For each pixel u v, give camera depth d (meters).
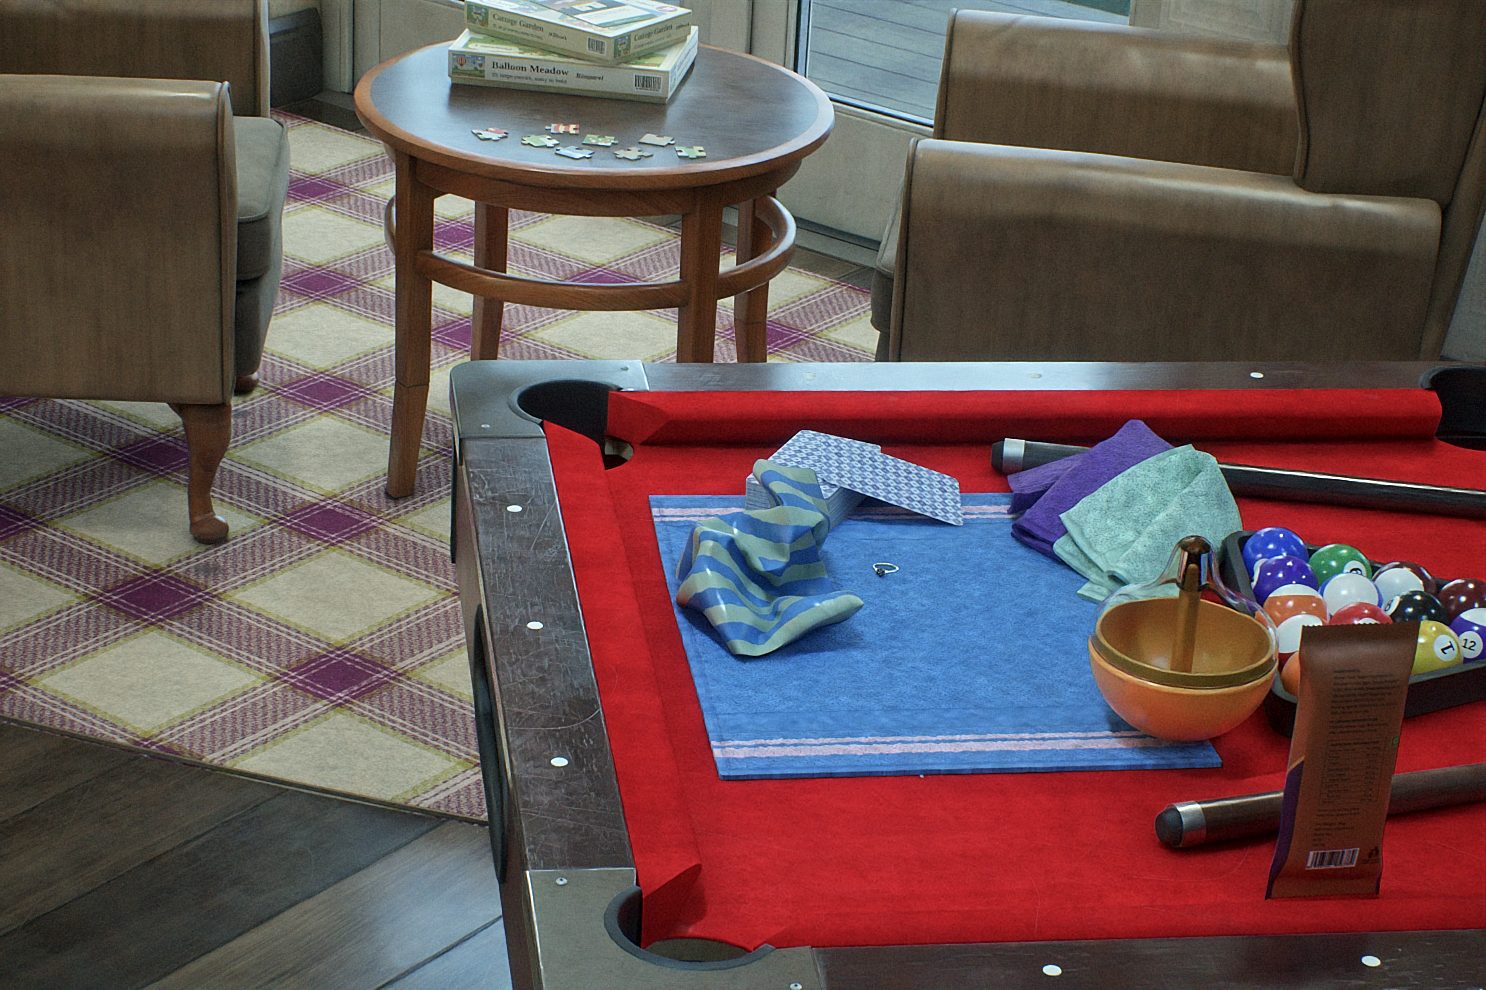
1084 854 2.151
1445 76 3.825
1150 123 4.440
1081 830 2.180
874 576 2.512
